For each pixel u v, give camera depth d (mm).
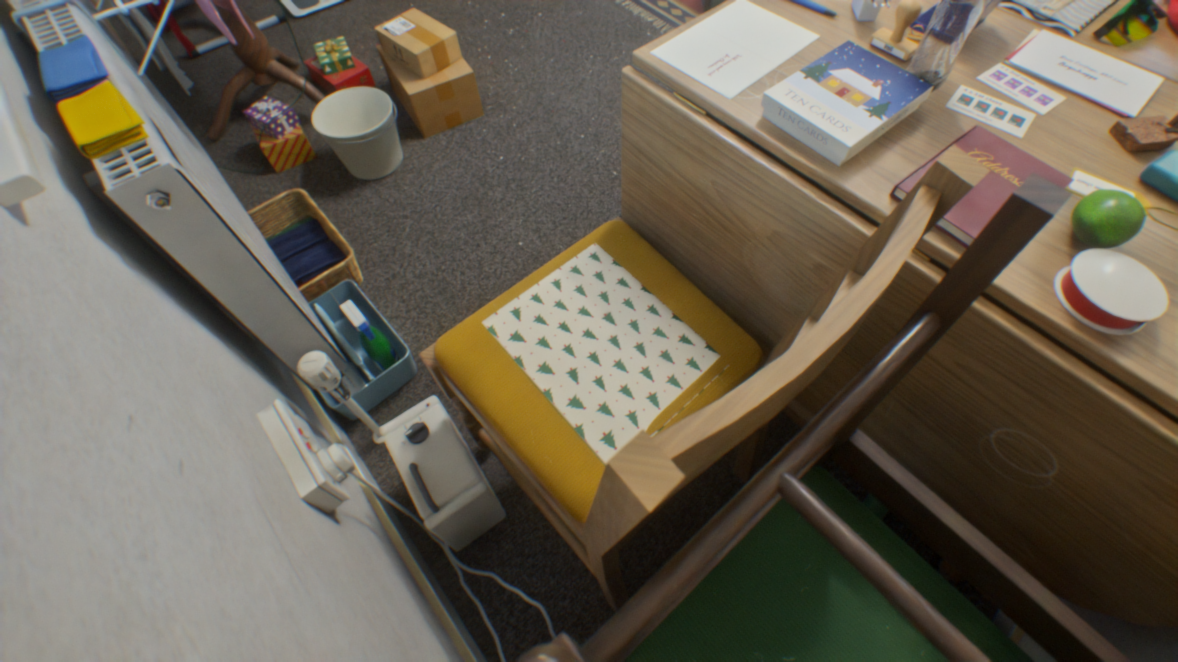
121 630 283
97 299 529
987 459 691
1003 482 692
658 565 1084
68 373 397
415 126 1840
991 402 636
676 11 2235
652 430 763
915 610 340
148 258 784
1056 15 852
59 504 303
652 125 840
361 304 1420
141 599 312
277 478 664
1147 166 646
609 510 405
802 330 674
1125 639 728
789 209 714
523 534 1117
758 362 839
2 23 915
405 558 1007
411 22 1736
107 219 728
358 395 1193
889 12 876
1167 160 643
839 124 667
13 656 223
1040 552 711
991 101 744
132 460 399
